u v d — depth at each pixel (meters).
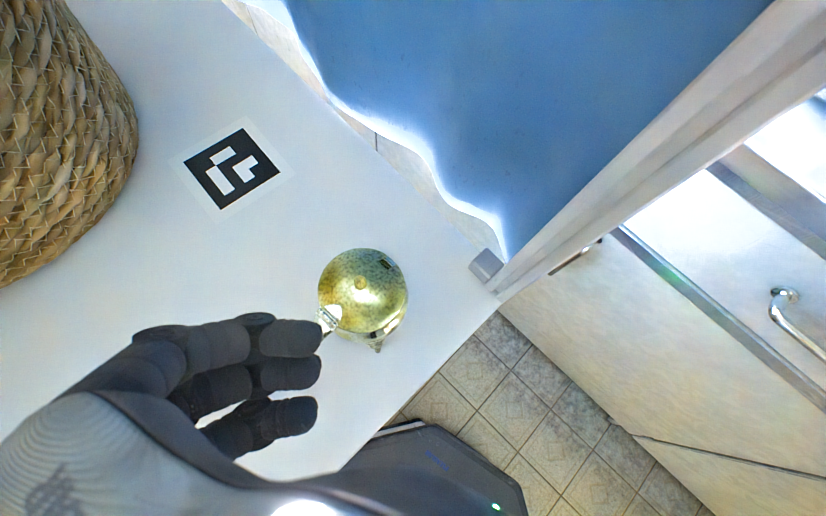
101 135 0.245
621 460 0.992
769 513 0.687
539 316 0.828
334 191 0.304
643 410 0.775
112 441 0.054
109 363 0.091
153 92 0.320
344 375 0.260
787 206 0.300
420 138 0.302
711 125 0.098
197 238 0.282
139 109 0.314
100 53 0.268
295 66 0.851
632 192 0.127
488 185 0.259
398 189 0.310
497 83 0.180
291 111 0.326
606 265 0.536
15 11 0.183
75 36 0.226
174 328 0.115
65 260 0.269
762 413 0.512
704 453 0.711
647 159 0.118
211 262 0.277
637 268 0.493
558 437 0.997
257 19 0.824
